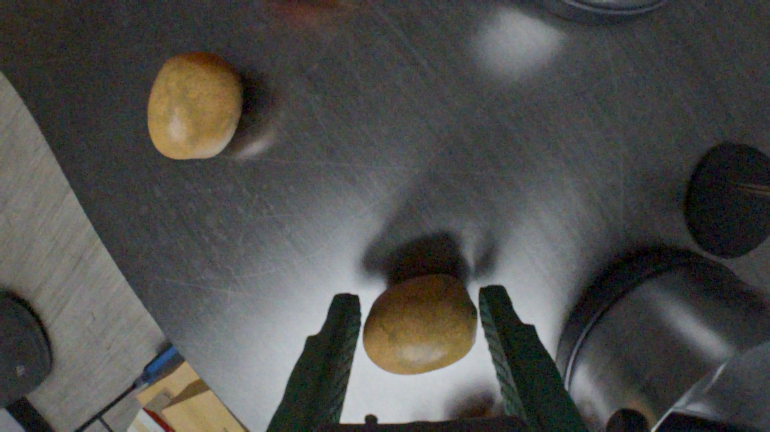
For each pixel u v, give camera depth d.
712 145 0.155
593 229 0.170
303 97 0.178
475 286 0.181
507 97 0.166
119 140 0.195
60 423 1.500
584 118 0.163
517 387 0.097
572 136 0.165
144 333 1.301
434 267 0.182
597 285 0.171
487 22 0.162
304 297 0.193
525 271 0.177
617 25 0.154
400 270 0.184
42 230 1.317
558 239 0.173
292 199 0.186
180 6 0.179
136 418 0.818
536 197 0.171
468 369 0.188
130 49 0.186
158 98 0.137
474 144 0.171
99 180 0.201
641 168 0.163
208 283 0.200
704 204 0.155
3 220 1.348
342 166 0.181
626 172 0.164
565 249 0.173
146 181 0.196
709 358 0.089
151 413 0.820
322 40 0.173
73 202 1.264
